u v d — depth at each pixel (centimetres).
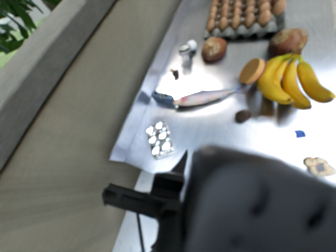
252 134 35.4
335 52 36.0
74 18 25.2
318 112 32.0
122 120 47.1
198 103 42.6
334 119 30.3
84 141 34.7
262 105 37.4
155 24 52.7
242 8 51.7
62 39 24.2
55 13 31.0
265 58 42.9
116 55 38.3
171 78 53.6
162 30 58.6
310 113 32.5
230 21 50.4
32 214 26.4
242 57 46.1
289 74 34.6
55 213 30.9
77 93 30.3
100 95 36.4
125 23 38.6
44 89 23.4
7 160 21.5
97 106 36.2
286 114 34.4
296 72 34.0
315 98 27.1
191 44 51.9
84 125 33.7
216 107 42.1
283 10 43.4
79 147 33.6
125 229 43.1
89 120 34.8
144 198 10.8
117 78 40.7
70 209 34.5
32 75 21.4
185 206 5.8
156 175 11.2
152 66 49.4
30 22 45.9
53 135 27.4
